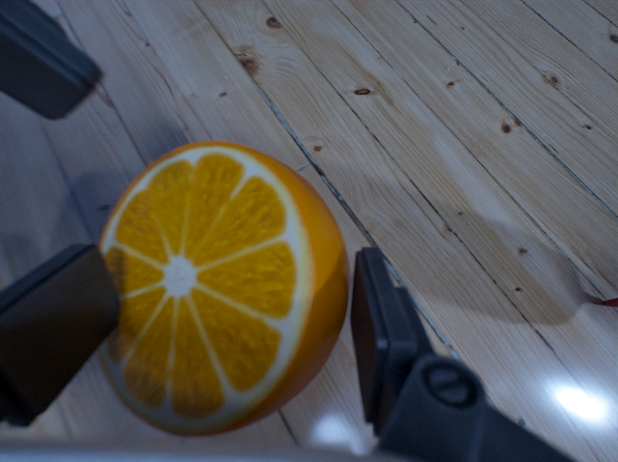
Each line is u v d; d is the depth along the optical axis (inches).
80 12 8.57
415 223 6.80
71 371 3.22
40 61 2.41
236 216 3.50
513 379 5.83
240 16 8.68
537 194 7.11
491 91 8.05
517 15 8.98
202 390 3.28
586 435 5.57
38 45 2.36
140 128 7.41
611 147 7.58
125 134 7.34
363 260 3.29
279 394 3.02
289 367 2.93
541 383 5.82
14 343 2.60
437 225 6.80
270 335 3.06
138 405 3.62
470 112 7.81
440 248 6.63
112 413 5.48
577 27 8.89
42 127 7.34
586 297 6.37
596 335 6.13
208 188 3.75
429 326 6.10
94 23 8.45
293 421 5.52
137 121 7.47
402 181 7.13
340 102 7.81
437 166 7.28
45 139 7.24
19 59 2.45
